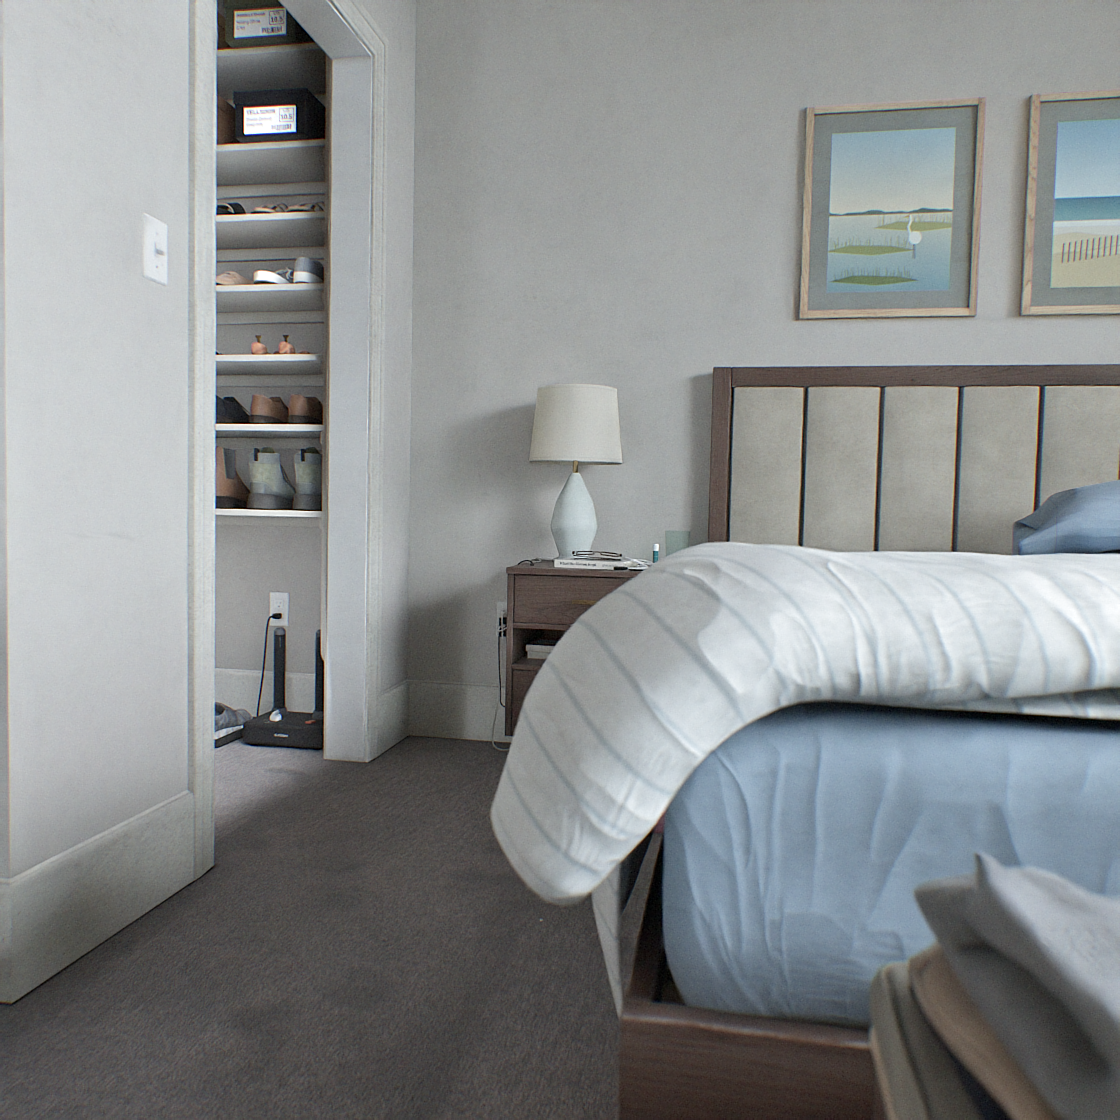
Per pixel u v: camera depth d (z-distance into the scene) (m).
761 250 2.816
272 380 3.113
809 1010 0.776
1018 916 0.431
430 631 3.070
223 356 2.833
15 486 1.392
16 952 1.404
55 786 1.494
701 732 0.704
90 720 1.571
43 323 1.437
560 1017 1.392
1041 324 2.678
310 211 2.786
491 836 2.152
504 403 2.987
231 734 2.935
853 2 2.734
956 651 0.723
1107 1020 0.353
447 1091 1.210
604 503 2.941
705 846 0.781
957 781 0.749
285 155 2.829
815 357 2.800
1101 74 2.619
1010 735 0.776
